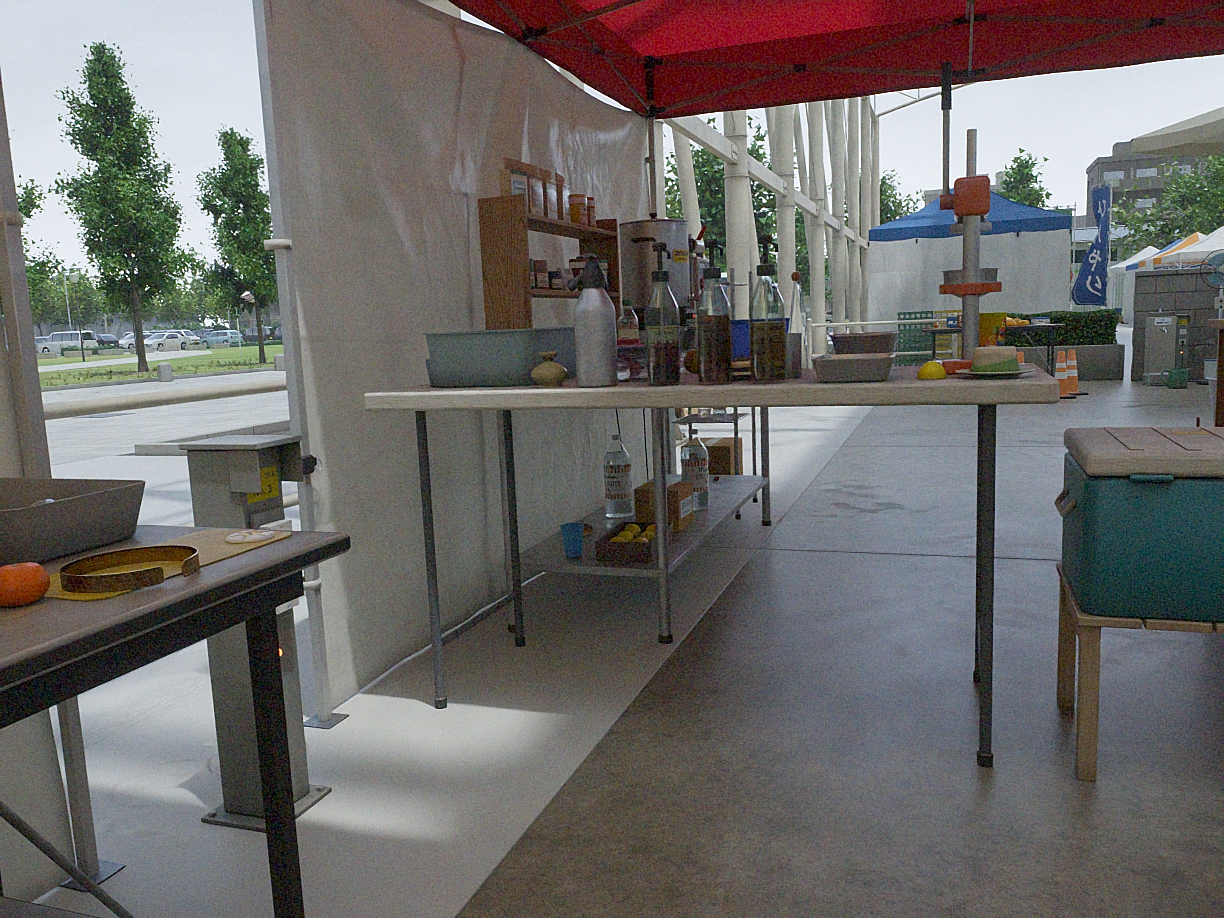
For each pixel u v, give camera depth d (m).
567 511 3.986
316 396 2.384
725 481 4.282
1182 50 4.127
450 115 3.065
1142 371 11.213
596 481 4.286
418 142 2.874
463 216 3.130
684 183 10.162
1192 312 10.958
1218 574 1.794
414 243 2.850
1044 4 4.274
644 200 4.895
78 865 1.728
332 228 2.495
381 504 2.693
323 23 2.467
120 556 1.059
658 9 4.385
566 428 3.977
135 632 0.887
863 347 2.263
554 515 3.845
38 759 1.674
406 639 2.810
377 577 2.672
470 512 3.203
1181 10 4.107
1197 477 1.809
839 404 1.951
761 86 4.728
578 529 2.990
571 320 4.021
